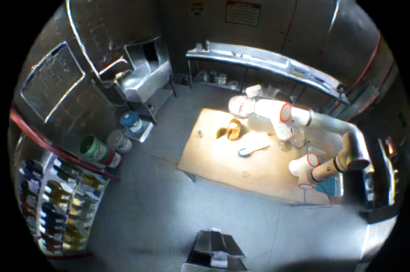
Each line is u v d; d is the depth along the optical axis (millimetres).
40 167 443
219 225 1288
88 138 1139
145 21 1375
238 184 813
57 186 676
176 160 1735
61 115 773
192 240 1187
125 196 1421
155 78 1652
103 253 911
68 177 739
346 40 847
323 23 893
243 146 973
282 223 1258
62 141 843
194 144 980
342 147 1849
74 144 1029
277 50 1723
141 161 1712
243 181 824
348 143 337
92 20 592
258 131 1055
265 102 451
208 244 688
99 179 1260
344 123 368
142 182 1545
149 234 1188
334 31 880
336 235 993
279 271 895
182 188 1526
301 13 964
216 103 2378
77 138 1064
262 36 1604
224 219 1326
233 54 1941
